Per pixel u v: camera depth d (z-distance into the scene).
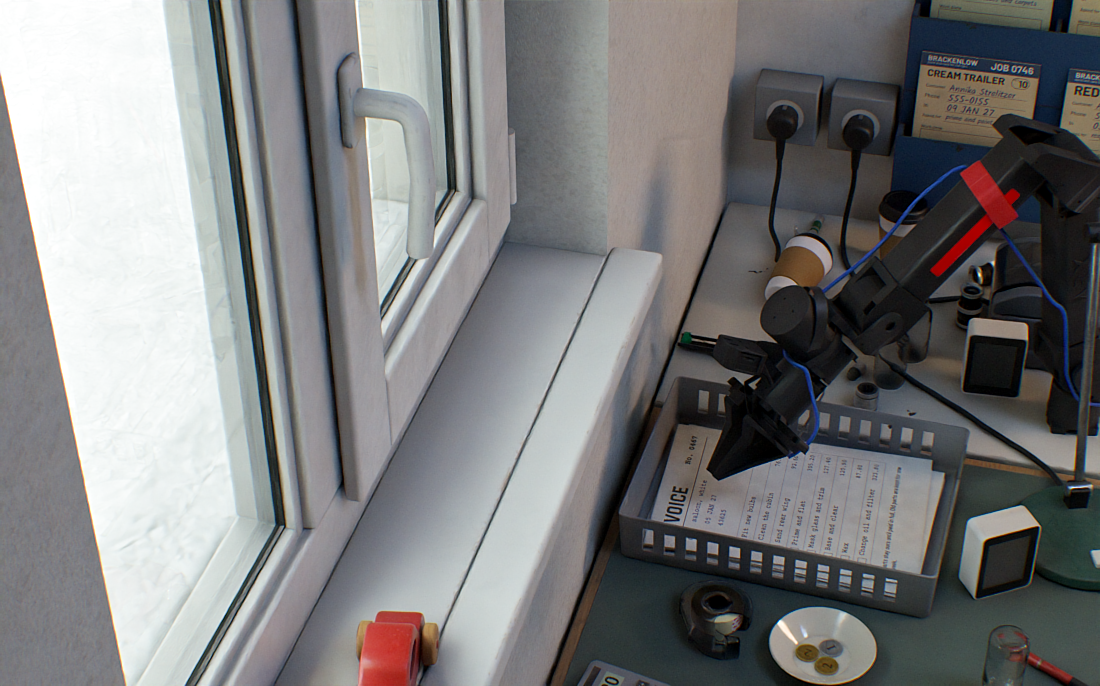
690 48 2.295
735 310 2.532
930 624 2.081
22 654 0.878
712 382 2.310
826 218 2.698
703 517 2.196
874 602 2.092
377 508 1.704
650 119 2.122
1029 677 2.018
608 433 2.164
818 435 2.304
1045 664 2.016
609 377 1.846
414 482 1.730
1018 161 2.053
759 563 2.140
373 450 1.627
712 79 2.483
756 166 2.723
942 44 2.490
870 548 2.152
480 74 1.776
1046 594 2.114
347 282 1.498
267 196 1.386
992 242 2.646
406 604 1.610
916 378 2.414
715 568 2.135
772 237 2.637
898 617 2.090
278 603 1.516
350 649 1.571
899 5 2.522
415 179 1.446
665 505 2.213
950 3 2.480
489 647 1.570
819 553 2.147
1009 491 2.246
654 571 2.151
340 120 1.428
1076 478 2.173
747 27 2.600
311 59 1.375
